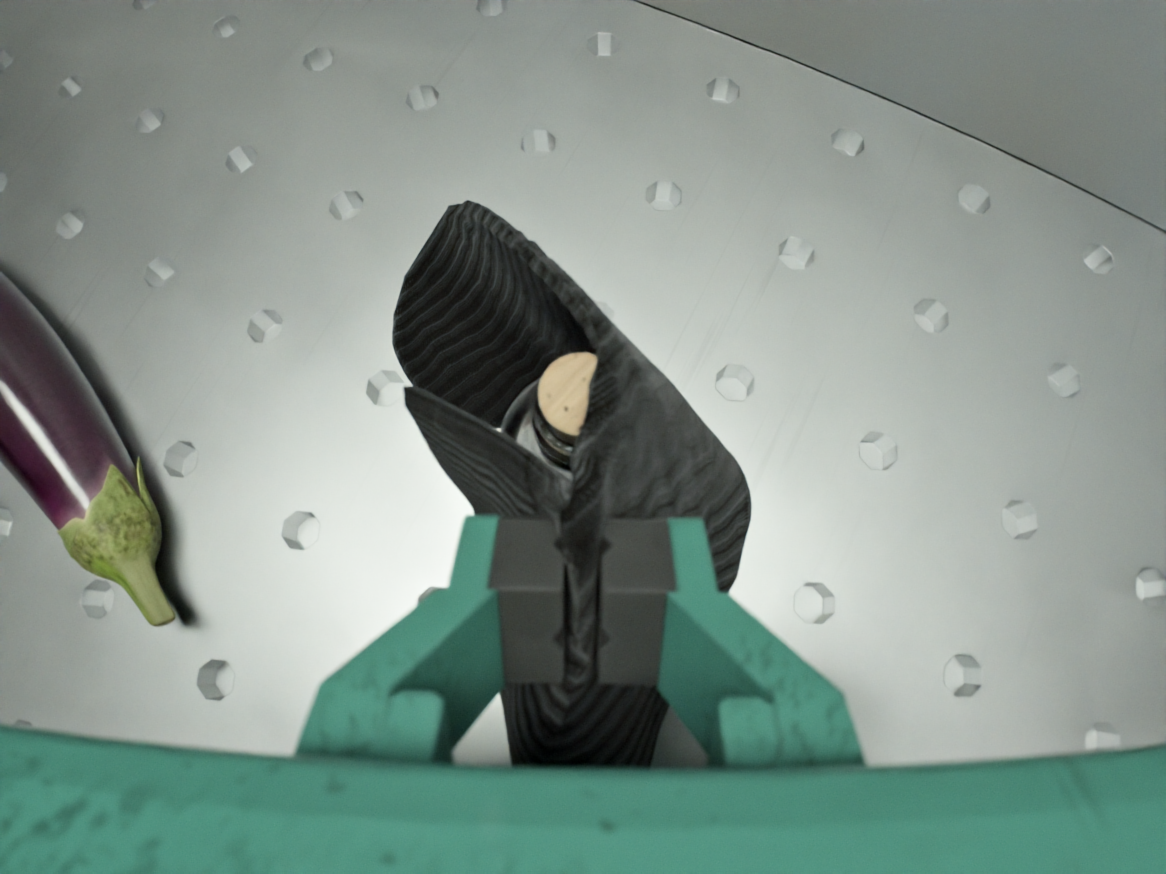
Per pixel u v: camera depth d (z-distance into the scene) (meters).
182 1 0.290
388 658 0.079
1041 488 0.223
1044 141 0.243
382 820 0.054
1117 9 0.187
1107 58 0.203
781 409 0.233
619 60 0.272
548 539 0.099
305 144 0.266
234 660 0.216
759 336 0.240
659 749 0.206
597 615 0.112
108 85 0.279
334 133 0.267
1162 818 0.053
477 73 0.272
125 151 0.269
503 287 0.221
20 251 0.258
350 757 0.068
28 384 0.204
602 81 0.269
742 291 0.244
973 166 0.256
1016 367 0.235
